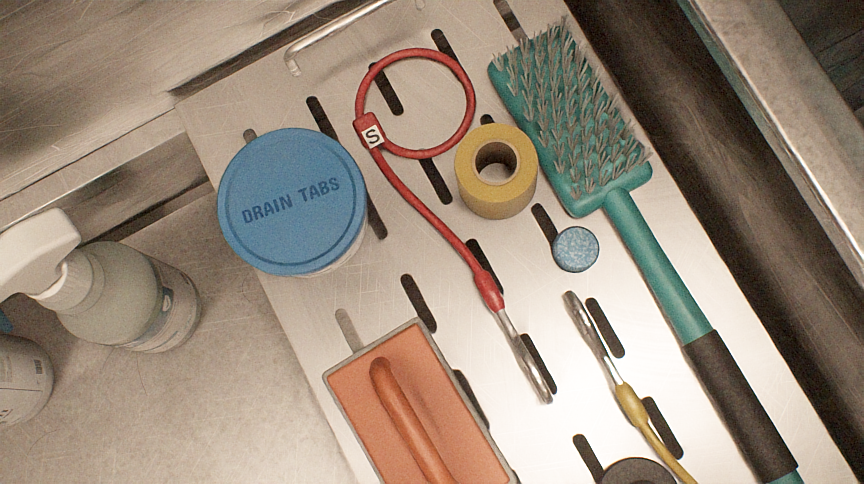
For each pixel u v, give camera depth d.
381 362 0.567
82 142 0.657
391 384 0.553
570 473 0.589
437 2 0.656
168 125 0.675
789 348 0.747
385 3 0.621
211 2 0.577
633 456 0.588
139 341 0.729
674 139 0.753
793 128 0.476
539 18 0.647
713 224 0.769
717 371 0.569
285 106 0.652
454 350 0.610
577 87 0.609
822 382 0.714
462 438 0.578
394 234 0.628
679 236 0.610
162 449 0.797
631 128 0.592
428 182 0.633
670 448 0.759
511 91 0.612
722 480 0.580
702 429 0.587
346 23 0.621
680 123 0.720
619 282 0.608
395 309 0.619
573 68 0.596
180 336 0.787
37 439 0.809
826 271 0.599
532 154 0.579
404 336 0.593
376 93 0.648
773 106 0.479
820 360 0.693
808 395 0.757
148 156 0.728
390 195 0.633
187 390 0.804
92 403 0.810
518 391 0.601
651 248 0.590
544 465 0.591
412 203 0.622
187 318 0.782
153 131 0.675
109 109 0.634
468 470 0.574
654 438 0.573
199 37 0.607
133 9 0.544
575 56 0.611
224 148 0.651
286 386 0.797
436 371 0.587
